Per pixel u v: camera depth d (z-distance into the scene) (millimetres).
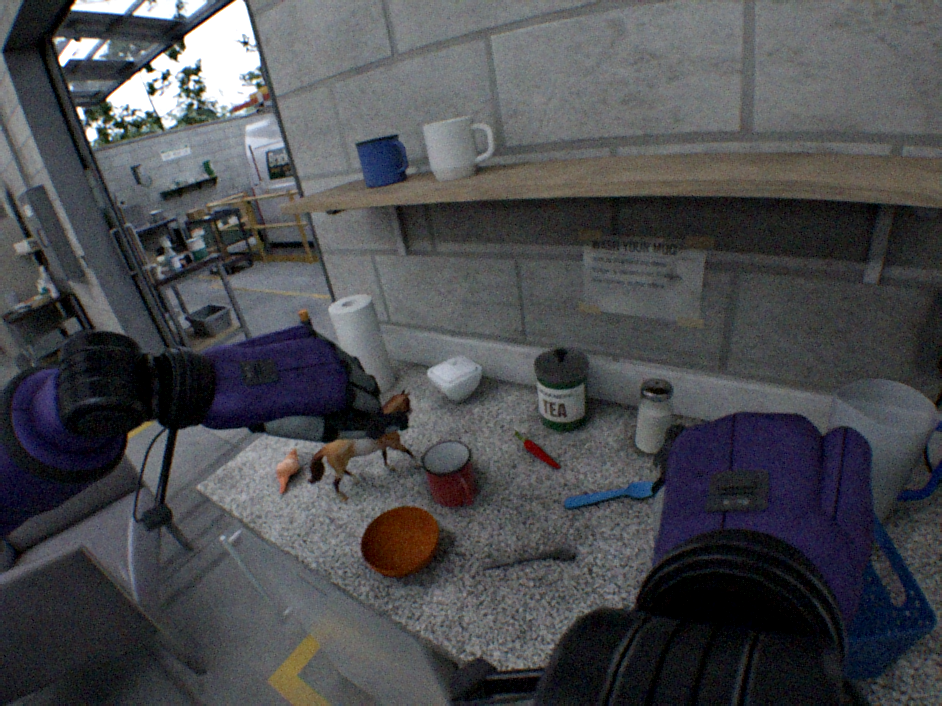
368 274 1150
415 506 761
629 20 568
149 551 1431
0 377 4593
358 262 1148
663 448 402
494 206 853
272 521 781
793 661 98
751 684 96
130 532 1429
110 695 1317
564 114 691
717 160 537
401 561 658
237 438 2633
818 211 560
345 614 775
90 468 417
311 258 5934
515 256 887
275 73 966
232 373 484
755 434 279
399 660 751
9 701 1021
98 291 2717
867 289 567
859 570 176
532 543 655
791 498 217
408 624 575
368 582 643
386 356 1086
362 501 791
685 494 263
